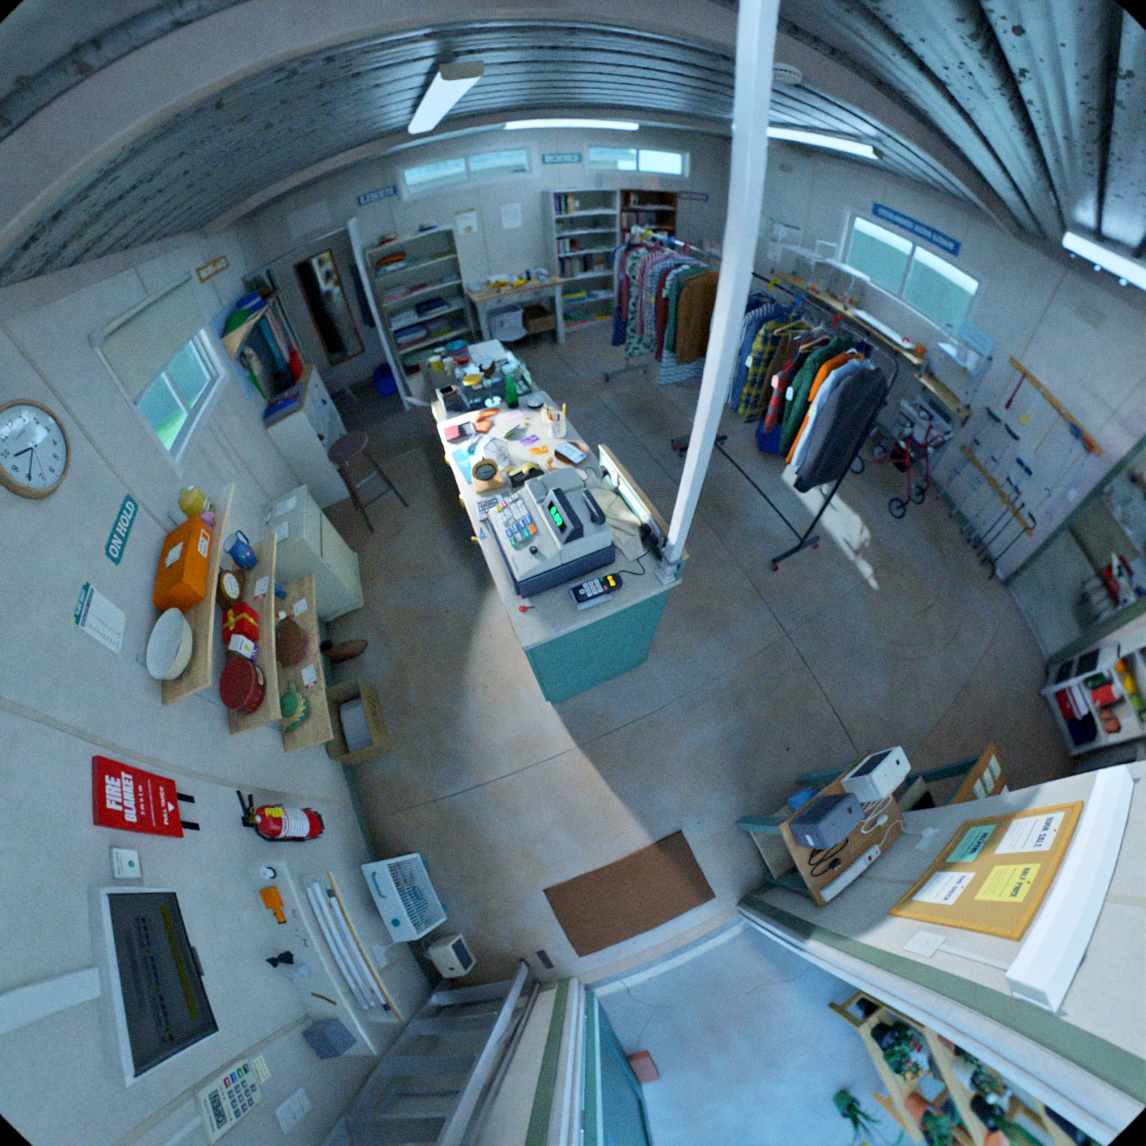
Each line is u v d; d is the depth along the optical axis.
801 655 2.103
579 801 1.772
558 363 3.875
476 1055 0.488
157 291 0.742
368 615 2.381
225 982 0.306
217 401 1.500
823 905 0.912
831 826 0.919
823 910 0.877
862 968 0.433
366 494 2.974
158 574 0.839
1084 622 1.720
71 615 0.418
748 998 1.013
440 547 2.640
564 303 3.966
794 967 1.076
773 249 3.259
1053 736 1.291
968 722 1.652
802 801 1.492
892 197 1.490
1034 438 1.446
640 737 1.935
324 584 2.086
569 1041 0.641
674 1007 1.055
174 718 0.762
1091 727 0.959
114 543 0.659
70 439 0.431
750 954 1.193
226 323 1.460
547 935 1.374
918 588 2.266
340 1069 0.321
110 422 0.630
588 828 1.693
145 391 0.817
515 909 1.458
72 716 0.334
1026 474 1.650
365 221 2.462
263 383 2.186
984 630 1.992
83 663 0.429
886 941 0.472
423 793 1.797
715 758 1.841
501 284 3.439
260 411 2.094
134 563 0.759
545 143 2.376
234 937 0.458
